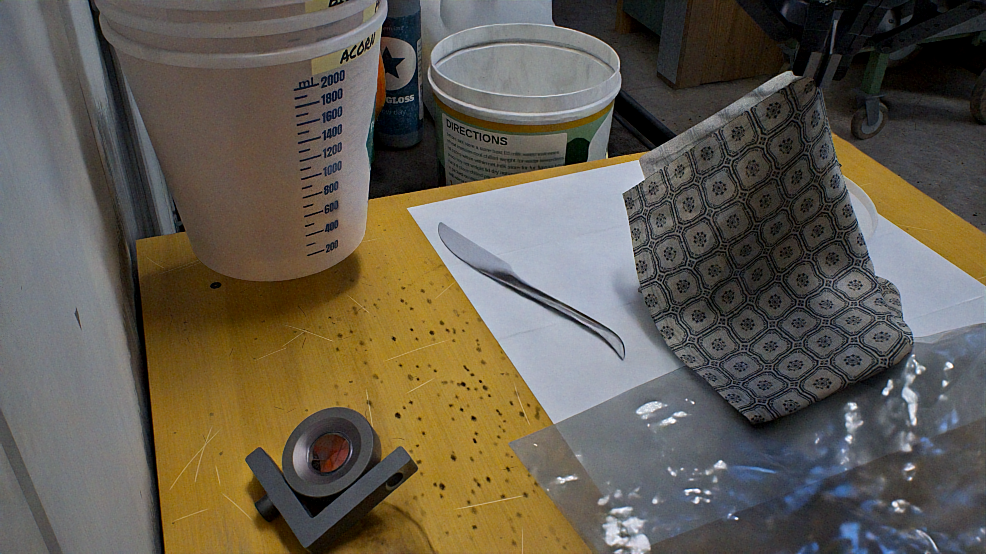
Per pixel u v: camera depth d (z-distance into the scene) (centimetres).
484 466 49.5
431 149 98.9
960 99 304.9
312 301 61.5
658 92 305.1
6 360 22.5
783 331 55.4
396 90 93.8
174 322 59.3
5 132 28.2
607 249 67.2
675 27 296.4
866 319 53.5
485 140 79.1
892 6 43.3
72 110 48.2
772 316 56.4
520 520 46.5
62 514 25.2
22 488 22.3
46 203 33.1
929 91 309.9
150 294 61.8
